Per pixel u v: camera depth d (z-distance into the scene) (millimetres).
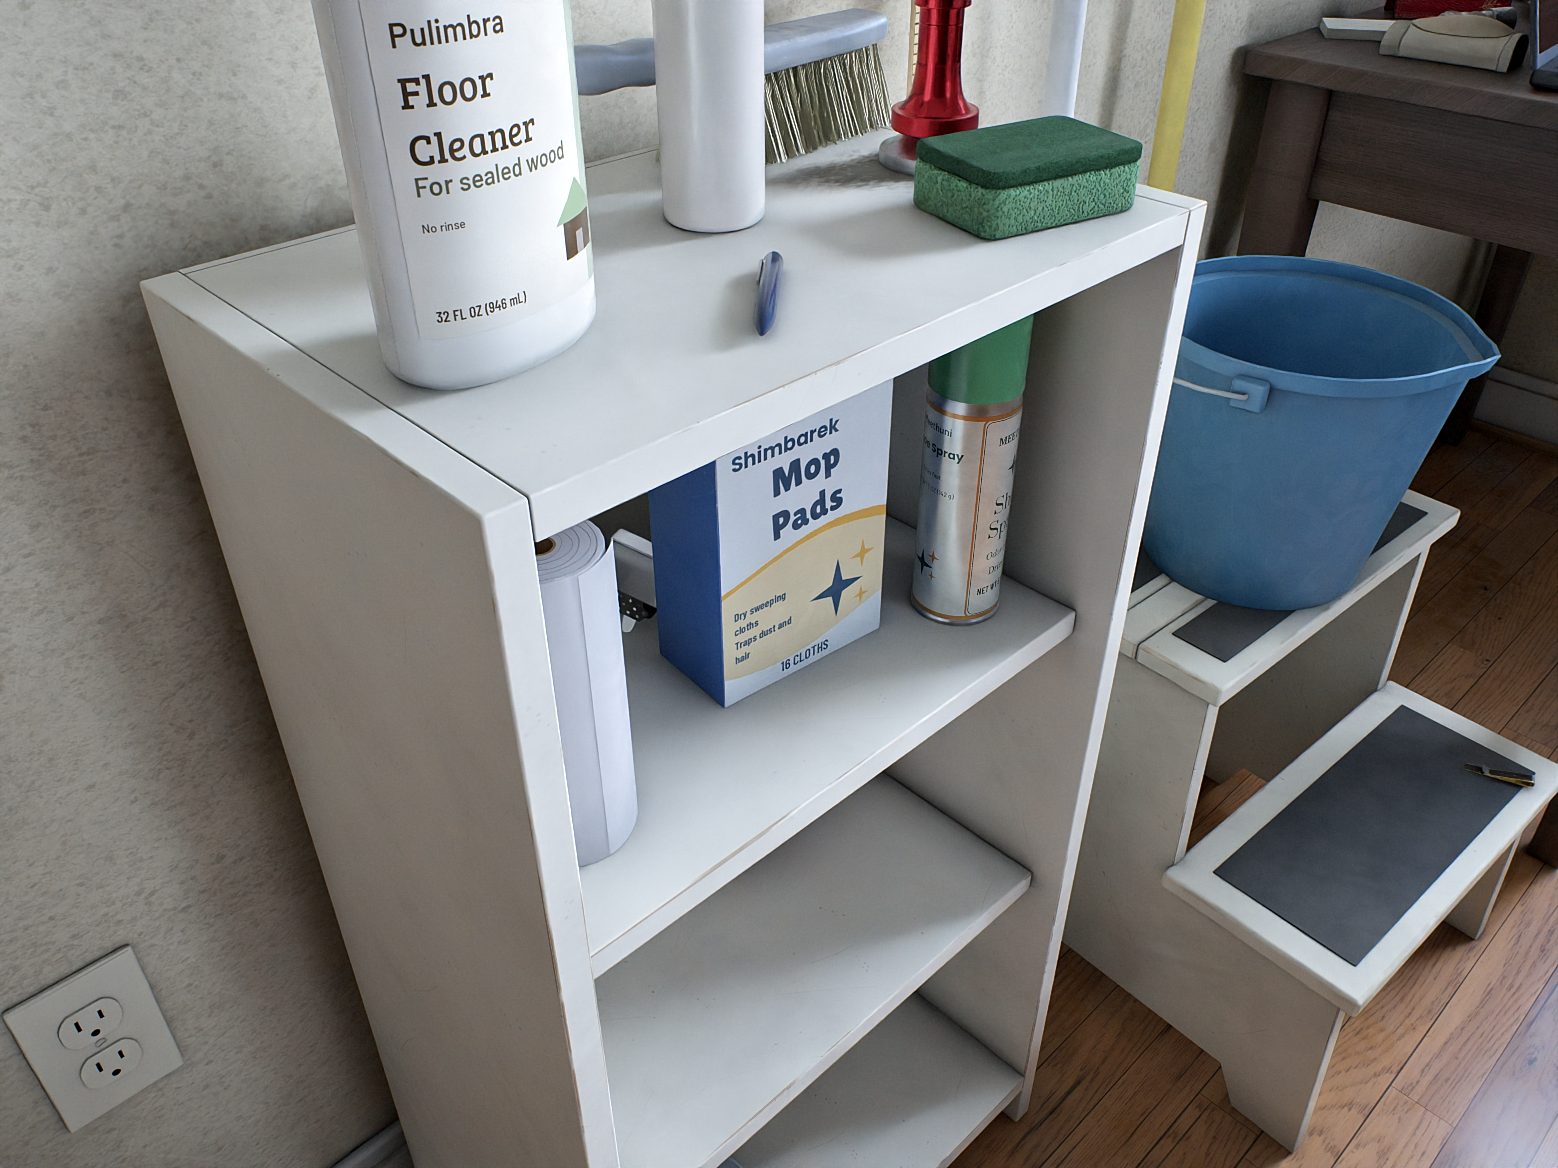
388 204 414
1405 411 867
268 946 803
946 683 724
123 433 602
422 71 391
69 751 651
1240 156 1277
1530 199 1084
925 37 638
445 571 423
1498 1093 1102
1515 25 1191
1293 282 1025
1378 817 1075
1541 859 1321
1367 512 930
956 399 684
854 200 630
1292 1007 990
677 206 587
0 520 579
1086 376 705
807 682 725
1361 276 1006
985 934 998
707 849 619
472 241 427
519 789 456
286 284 540
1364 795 1097
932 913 889
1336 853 1041
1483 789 1102
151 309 546
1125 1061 1129
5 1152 727
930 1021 1085
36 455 578
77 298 562
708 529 644
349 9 379
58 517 597
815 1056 795
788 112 685
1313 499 910
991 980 1018
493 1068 651
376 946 736
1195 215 625
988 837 943
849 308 518
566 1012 529
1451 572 1762
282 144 597
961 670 734
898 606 786
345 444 443
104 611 632
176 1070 792
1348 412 859
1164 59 1103
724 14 535
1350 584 998
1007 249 573
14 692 617
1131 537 734
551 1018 542
